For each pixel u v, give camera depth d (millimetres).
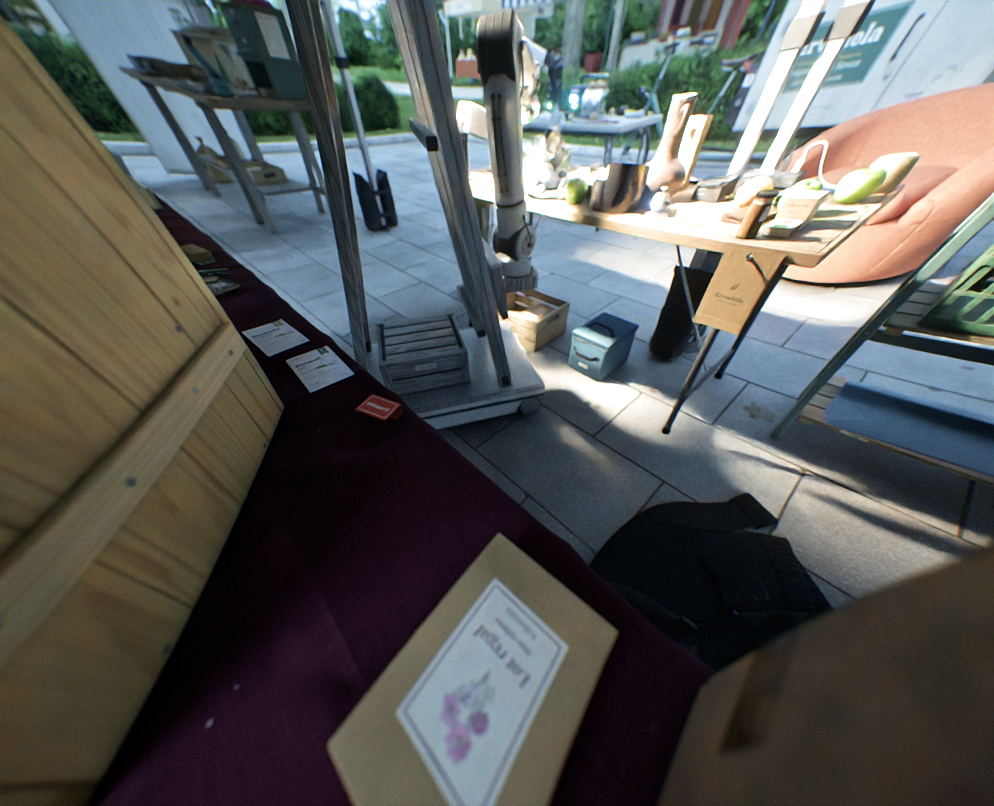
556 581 290
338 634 305
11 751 225
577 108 3358
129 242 317
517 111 959
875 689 127
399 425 482
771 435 1422
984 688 101
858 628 151
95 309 279
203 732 272
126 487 269
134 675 279
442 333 1440
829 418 1304
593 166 1275
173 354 334
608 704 271
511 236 1155
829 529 1155
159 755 268
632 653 291
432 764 222
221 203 4064
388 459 439
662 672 284
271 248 3113
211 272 833
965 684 105
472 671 249
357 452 448
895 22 2712
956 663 110
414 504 391
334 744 230
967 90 2289
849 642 151
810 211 952
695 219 1103
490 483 411
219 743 268
